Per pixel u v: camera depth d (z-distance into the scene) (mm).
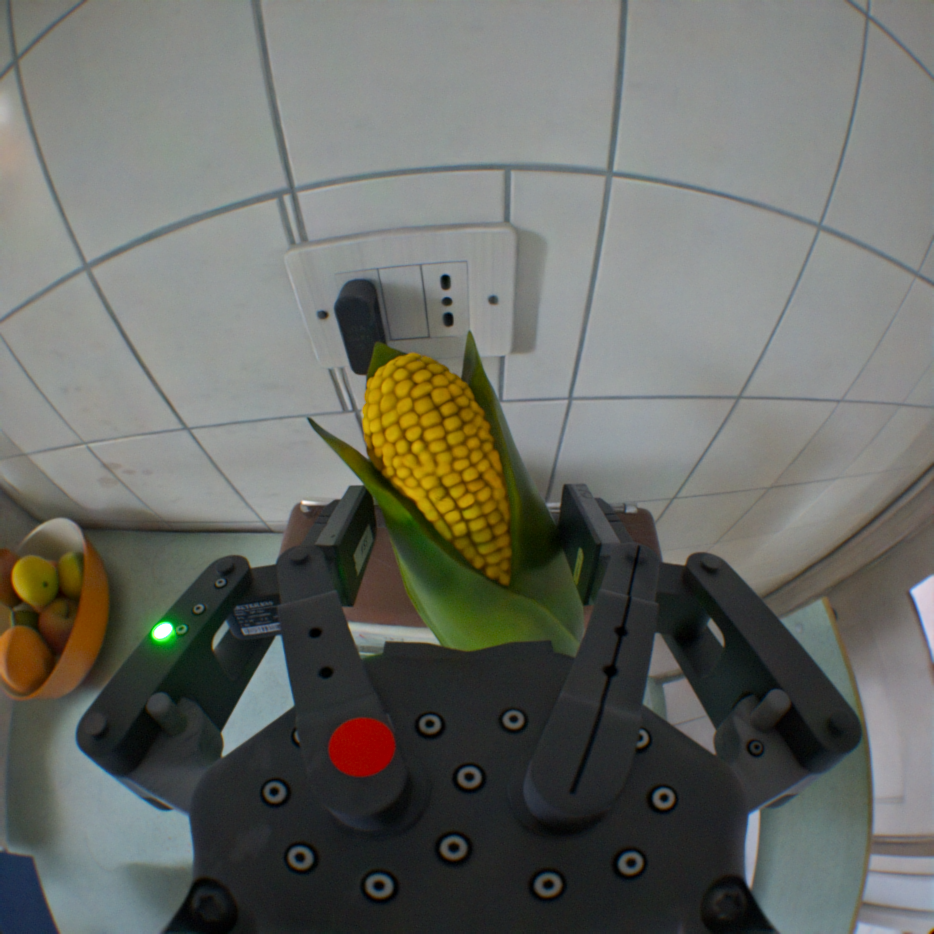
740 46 74
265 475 315
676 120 114
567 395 258
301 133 119
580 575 103
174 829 183
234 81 92
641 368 239
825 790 168
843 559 637
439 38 92
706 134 117
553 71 103
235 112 104
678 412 274
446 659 61
